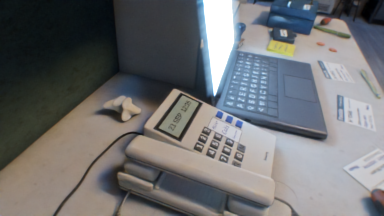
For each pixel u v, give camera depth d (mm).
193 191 332
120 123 459
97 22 486
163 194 325
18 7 324
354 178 399
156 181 339
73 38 435
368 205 362
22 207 317
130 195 345
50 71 404
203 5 396
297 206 352
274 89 563
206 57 434
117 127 450
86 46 473
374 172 411
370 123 521
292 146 448
